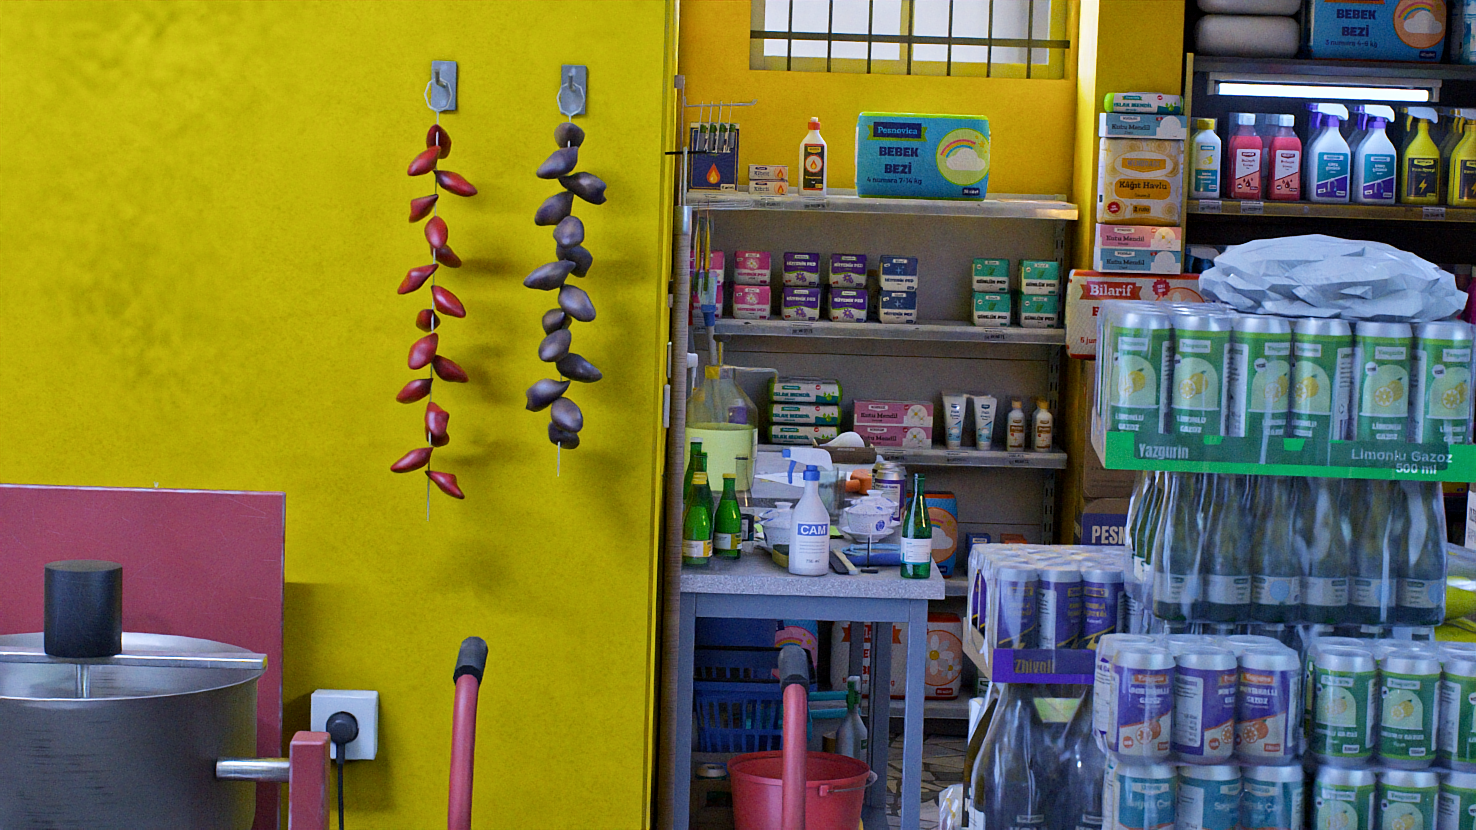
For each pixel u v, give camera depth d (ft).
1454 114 28.029
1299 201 27.612
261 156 12.671
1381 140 27.786
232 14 12.612
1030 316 27.989
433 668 12.893
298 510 12.818
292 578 12.846
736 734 24.820
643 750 12.985
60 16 12.602
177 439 12.781
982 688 28.297
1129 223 27.098
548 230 12.720
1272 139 27.975
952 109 28.722
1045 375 28.866
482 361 12.769
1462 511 27.890
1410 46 27.621
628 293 12.751
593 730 12.930
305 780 11.400
